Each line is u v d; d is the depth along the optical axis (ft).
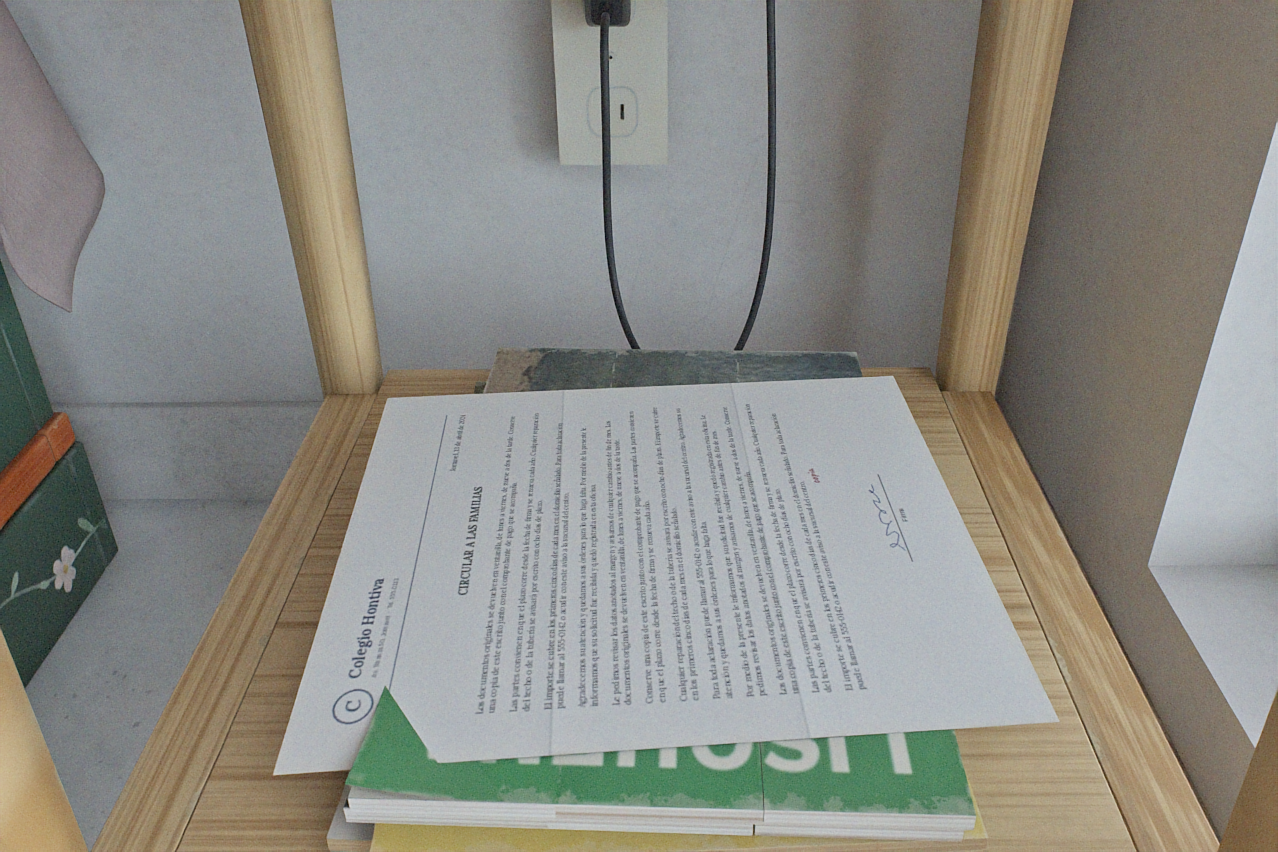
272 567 1.464
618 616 1.228
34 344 2.349
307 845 1.093
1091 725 1.221
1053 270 2.068
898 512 1.393
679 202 2.182
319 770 1.045
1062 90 2.019
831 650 1.181
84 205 2.007
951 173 2.151
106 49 2.028
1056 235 2.052
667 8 1.878
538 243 2.228
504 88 2.065
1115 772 1.165
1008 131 1.615
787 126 2.102
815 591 1.264
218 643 1.340
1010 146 1.627
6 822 0.827
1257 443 1.550
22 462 2.008
